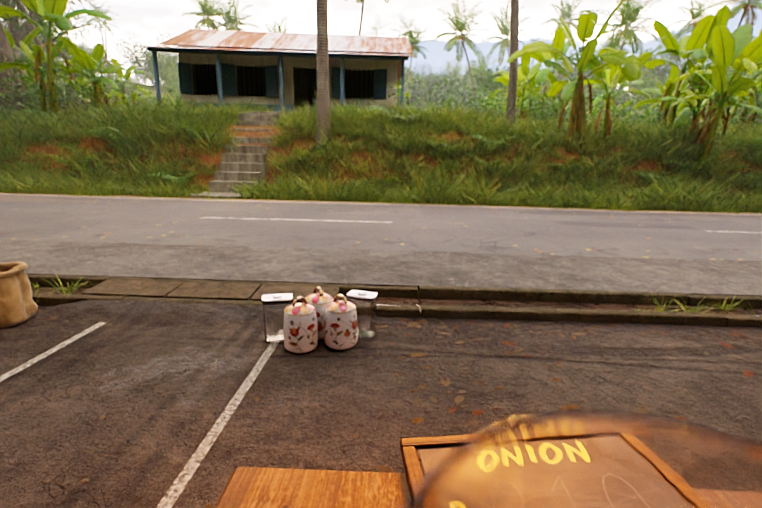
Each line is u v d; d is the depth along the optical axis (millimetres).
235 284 3003
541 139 10070
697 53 12122
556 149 10414
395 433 1546
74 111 12430
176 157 10648
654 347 2315
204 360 2049
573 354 2210
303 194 9328
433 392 1824
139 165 10403
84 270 3264
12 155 10814
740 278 3505
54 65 13335
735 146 10790
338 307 2150
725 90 9724
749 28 10022
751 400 1821
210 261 3629
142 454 1403
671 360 2167
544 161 10654
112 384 1817
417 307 2711
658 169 10290
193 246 4184
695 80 13674
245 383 1853
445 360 2116
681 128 10898
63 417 1588
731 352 2278
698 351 2276
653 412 1711
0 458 1377
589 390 1865
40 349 2118
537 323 2620
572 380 1948
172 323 2464
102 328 2382
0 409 1631
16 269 2373
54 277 3071
